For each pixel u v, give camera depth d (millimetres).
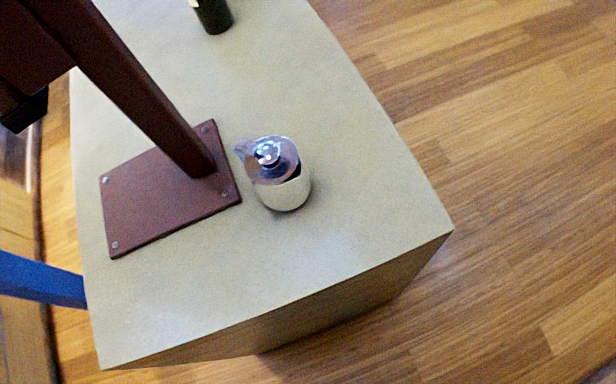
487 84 1562
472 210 1377
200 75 705
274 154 454
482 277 1277
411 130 1563
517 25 1649
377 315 1322
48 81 318
